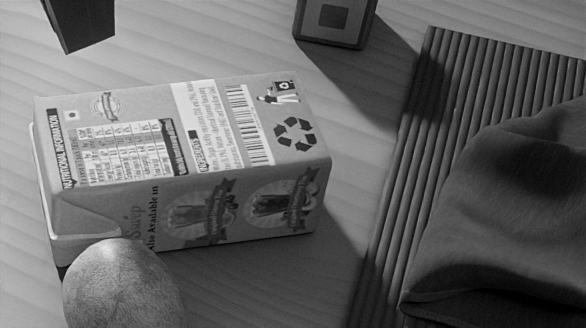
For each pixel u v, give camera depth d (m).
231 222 0.409
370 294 0.402
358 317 0.396
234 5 0.508
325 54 0.488
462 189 0.429
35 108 0.405
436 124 0.456
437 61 0.480
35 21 0.499
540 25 0.503
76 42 0.362
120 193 0.385
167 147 0.393
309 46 0.491
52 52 0.486
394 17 0.504
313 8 0.477
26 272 0.411
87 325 0.355
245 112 0.405
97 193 0.383
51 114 0.403
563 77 0.475
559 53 0.491
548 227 0.417
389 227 0.422
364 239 0.424
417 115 0.459
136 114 0.403
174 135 0.397
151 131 0.398
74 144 0.394
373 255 0.413
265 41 0.493
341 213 0.432
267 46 0.491
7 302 0.403
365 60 0.486
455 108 0.462
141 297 0.347
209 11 0.505
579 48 0.493
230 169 0.388
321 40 0.489
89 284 0.355
